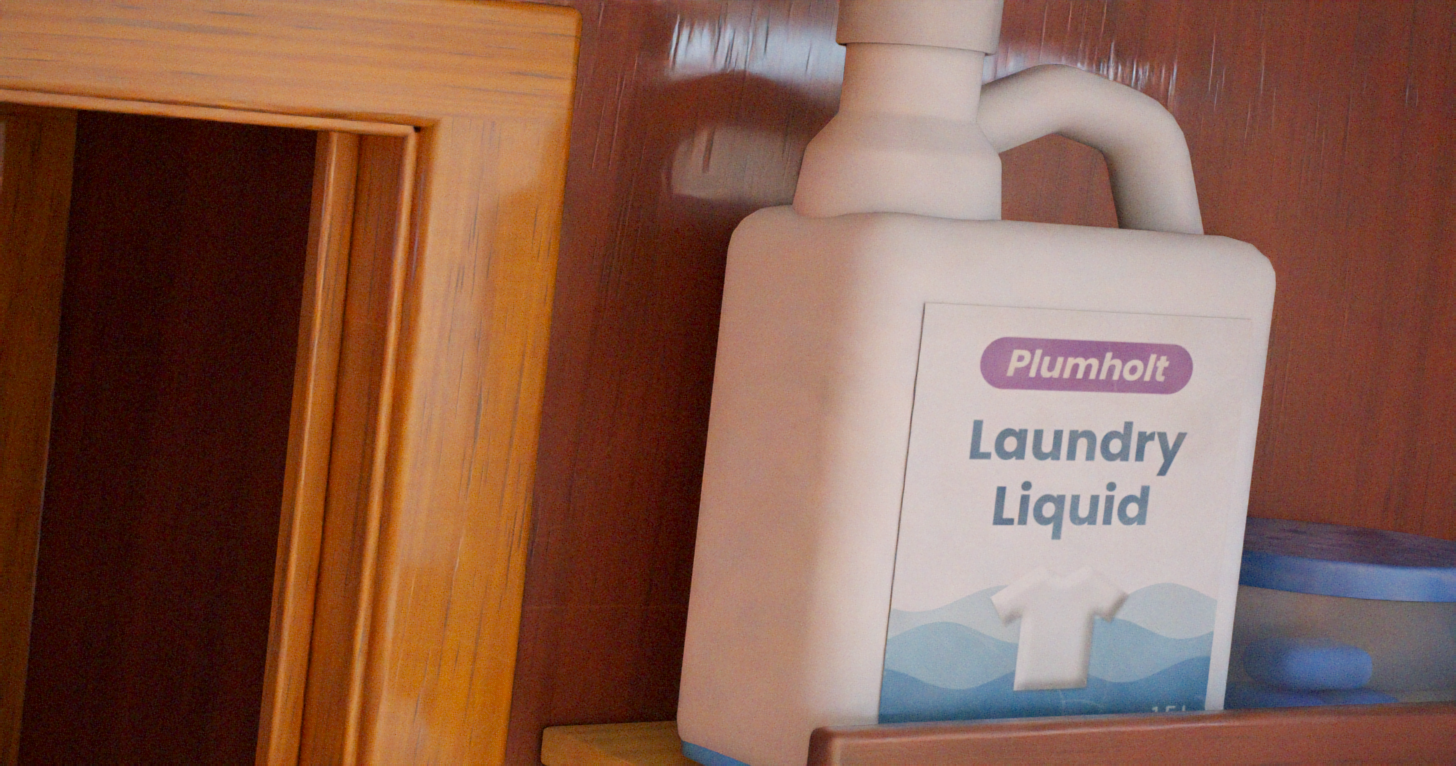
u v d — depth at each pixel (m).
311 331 0.788
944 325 0.713
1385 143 0.964
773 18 0.825
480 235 0.771
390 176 0.770
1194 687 0.779
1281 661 0.864
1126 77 0.900
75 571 1.696
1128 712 0.767
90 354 1.683
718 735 0.751
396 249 0.766
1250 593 0.959
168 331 1.707
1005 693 0.741
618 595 0.823
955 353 0.716
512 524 0.789
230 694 1.762
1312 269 0.954
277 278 1.740
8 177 1.631
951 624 0.728
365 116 0.749
